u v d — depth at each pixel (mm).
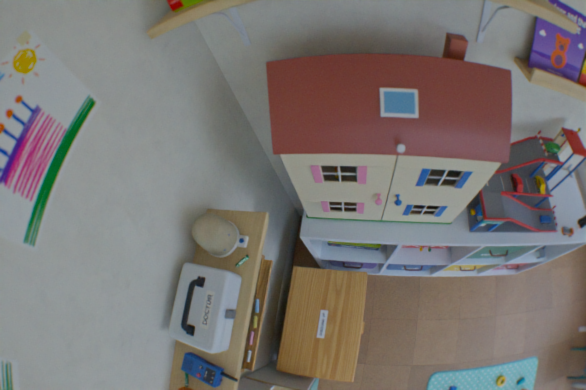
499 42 385
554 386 587
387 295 1370
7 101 147
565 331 756
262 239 616
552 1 176
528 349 858
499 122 366
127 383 349
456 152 424
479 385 888
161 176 512
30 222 212
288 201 1525
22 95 171
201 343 447
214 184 735
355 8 455
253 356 905
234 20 526
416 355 1143
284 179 1339
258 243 608
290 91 481
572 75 285
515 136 655
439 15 400
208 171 700
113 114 360
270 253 1245
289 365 981
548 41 269
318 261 1265
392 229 805
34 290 206
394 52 548
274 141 533
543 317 906
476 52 449
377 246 1078
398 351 1189
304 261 1609
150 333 453
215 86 688
